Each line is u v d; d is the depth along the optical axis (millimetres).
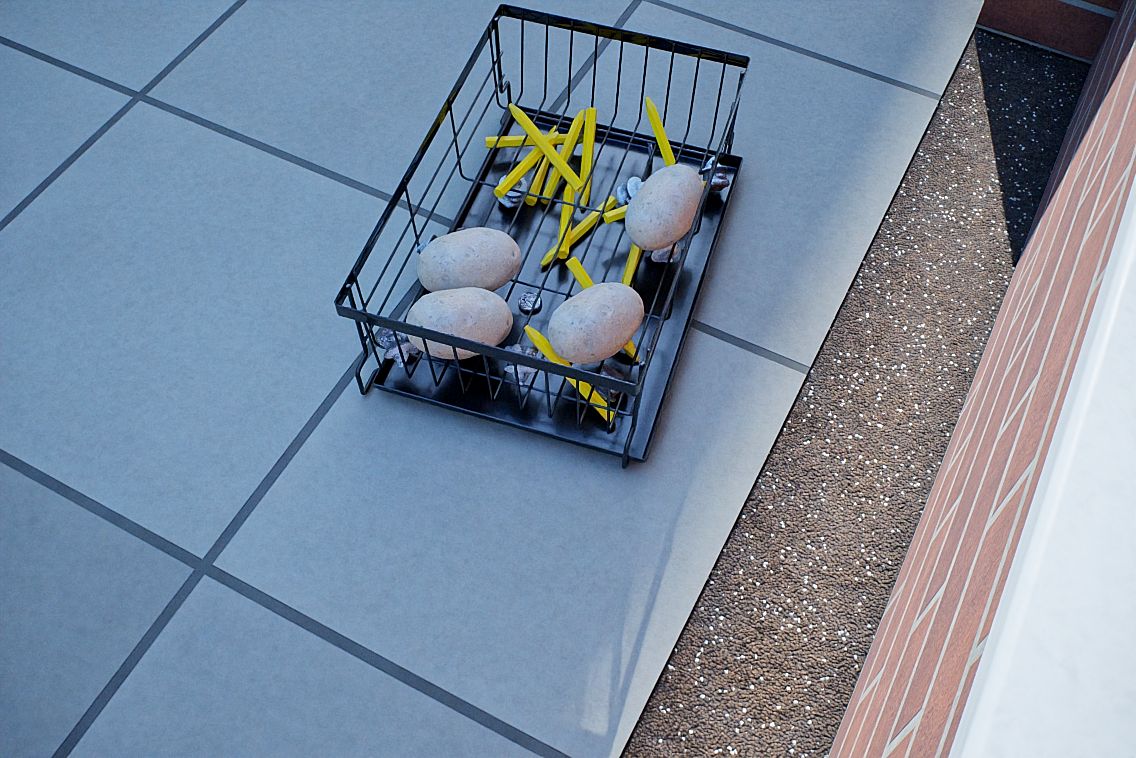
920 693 563
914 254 1191
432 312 999
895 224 1215
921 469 1044
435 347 1010
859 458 1050
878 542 1001
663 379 1084
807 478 1037
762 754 895
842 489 1031
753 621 959
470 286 1055
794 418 1074
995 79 1348
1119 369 372
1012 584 339
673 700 920
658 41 1158
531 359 928
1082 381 373
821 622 959
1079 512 342
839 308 1149
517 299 1137
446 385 1078
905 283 1169
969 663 468
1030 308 848
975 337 1130
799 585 978
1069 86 1343
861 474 1040
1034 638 319
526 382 1080
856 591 975
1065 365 560
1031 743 302
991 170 1262
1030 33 1365
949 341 1127
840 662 939
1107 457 353
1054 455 363
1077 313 595
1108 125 851
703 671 934
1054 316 686
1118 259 405
